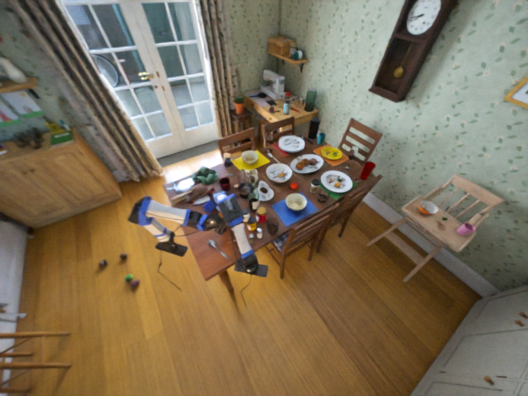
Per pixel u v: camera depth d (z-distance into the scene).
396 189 2.061
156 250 1.985
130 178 2.578
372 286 1.817
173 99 2.514
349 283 1.829
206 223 0.980
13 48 1.486
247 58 2.481
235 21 2.156
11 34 1.443
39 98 1.721
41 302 1.655
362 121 2.057
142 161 2.431
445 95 1.428
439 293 1.794
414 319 1.653
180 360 1.438
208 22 1.909
